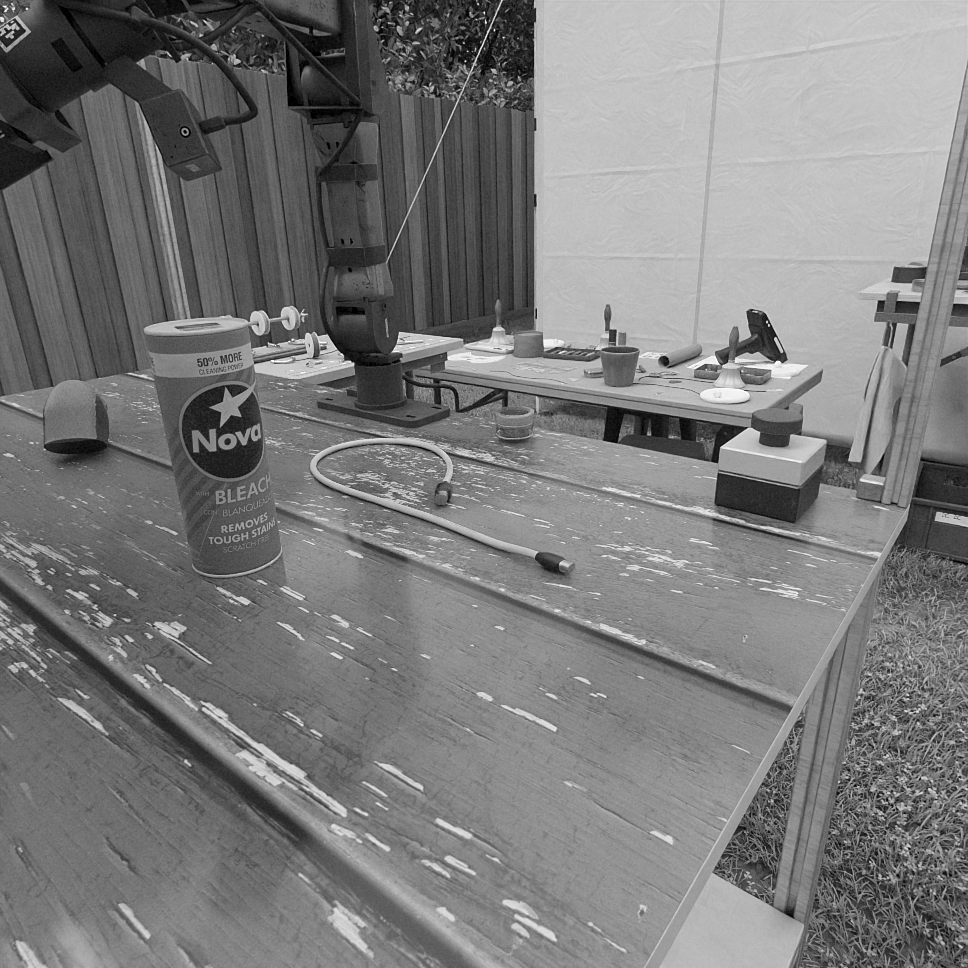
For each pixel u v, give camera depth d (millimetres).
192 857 284
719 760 325
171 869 279
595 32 2700
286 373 1614
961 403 2318
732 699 365
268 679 392
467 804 305
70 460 768
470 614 450
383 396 887
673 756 328
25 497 667
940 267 522
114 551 551
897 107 2185
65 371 3370
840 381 2529
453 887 268
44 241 3188
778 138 2418
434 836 290
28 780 326
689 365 2126
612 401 1862
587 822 294
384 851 284
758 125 2445
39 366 3289
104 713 369
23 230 3115
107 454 784
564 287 3128
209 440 467
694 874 270
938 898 1009
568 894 264
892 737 1304
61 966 244
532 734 345
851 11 2185
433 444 784
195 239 3739
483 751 335
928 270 524
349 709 366
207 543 495
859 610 609
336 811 304
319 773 325
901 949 935
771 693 369
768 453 563
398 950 246
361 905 262
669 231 2754
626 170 2788
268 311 4180
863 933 962
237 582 498
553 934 249
